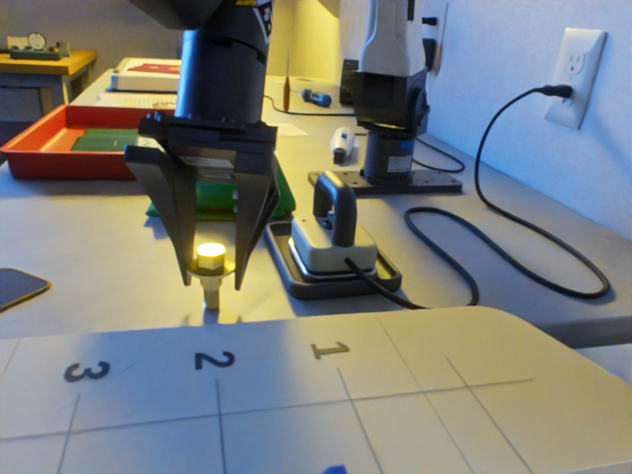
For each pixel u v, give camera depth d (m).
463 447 0.178
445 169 0.760
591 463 0.176
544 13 0.687
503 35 0.776
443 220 0.574
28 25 2.047
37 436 0.170
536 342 0.241
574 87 0.630
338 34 1.607
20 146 0.633
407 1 0.532
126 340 0.221
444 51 0.955
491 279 0.449
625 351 0.360
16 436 0.169
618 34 0.571
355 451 0.173
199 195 0.518
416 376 0.212
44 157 0.594
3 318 0.345
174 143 0.288
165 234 0.488
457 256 0.488
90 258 0.433
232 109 0.316
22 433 0.171
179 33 1.739
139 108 0.870
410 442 0.179
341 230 0.398
